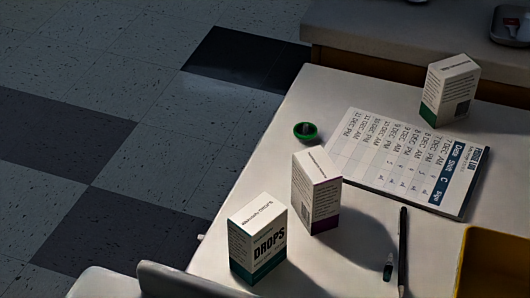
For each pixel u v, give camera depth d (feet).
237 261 2.795
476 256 2.815
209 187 7.008
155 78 8.282
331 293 2.798
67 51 8.670
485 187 3.205
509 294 2.781
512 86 3.651
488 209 3.111
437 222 3.058
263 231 2.656
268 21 9.120
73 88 8.154
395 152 3.330
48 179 7.111
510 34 3.709
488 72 3.632
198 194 6.941
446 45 3.684
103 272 2.103
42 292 6.142
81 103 7.960
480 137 3.443
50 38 8.866
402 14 3.898
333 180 2.817
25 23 9.100
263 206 2.715
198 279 1.950
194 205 6.837
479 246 2.777
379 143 3.376
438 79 3.320
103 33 8.945
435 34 3.756
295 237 3.003
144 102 7.967
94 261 6.368
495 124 3.509
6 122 7.735
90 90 8.127
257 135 7.554
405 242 2.957
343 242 2.981
